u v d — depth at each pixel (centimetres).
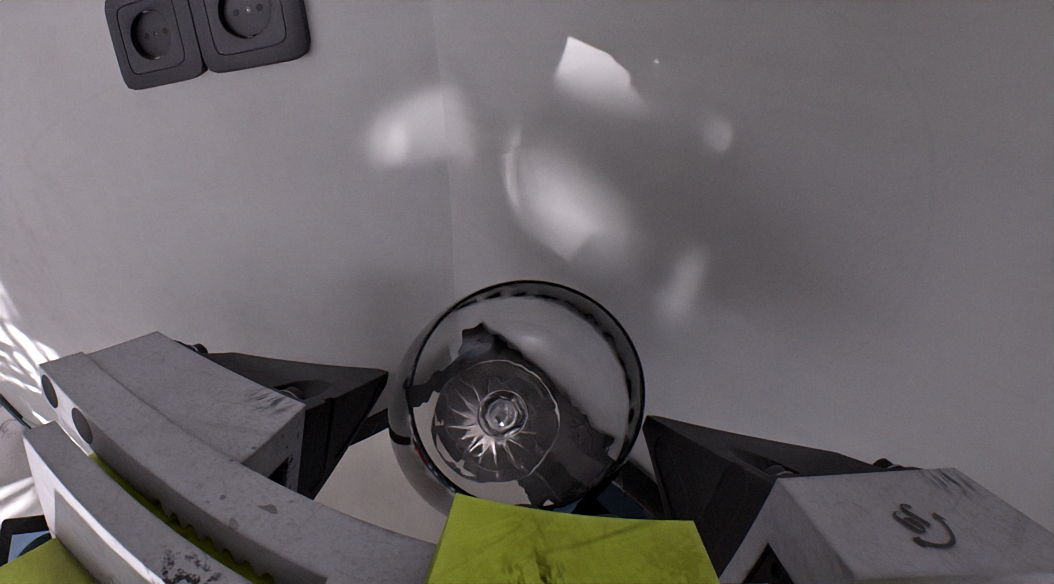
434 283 32.5
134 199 34.7
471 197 26.4
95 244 38.8
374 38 25.5
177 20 26.2
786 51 7.0
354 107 27.6
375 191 29.9
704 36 9.6
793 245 7.5
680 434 5.6
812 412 5.9
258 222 32.9
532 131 19.2
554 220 19.2
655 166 12.8
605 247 16.1
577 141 16.5
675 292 12.5
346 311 35.5
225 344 41.3
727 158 9.7
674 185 12.0
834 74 5.7
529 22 17.2
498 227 24.2
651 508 11.4
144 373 6.0
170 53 27.2
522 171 20.7
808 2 5.9
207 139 30.6
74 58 29.9
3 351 65.7
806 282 6.9
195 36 26.5
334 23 25.6
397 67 26.0
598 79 14.5
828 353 5.8
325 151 29.2
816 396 5.9
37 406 79.3
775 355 7.8
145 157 32.5
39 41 29.9
